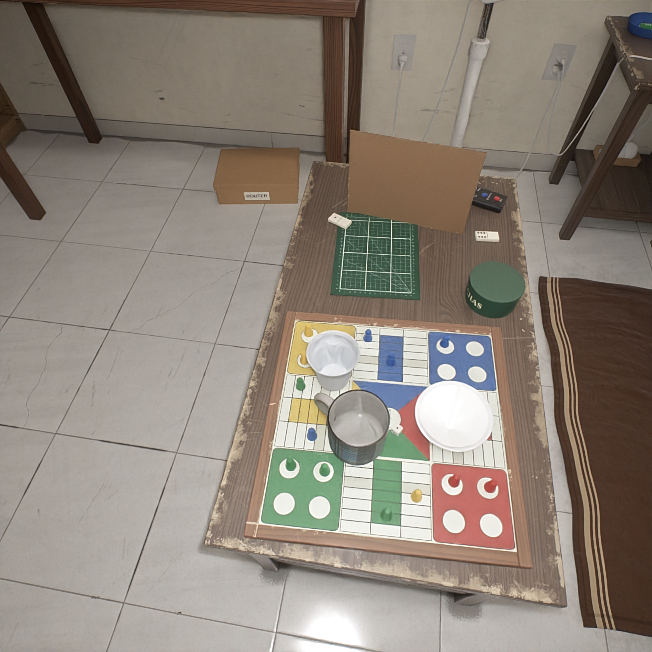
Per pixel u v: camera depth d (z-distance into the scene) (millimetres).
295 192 1668
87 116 1859
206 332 1380
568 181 1762
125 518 1077
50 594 988
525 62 1507
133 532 1059
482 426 694
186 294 1466
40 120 1980
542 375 1279
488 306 854
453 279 936
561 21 1399
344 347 766
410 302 903
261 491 683
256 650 927
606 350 1316
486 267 883
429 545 638
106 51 1697
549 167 1786
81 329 1393
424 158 895
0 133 1896
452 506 670
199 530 1059
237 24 1552
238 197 1686
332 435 656
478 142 1758
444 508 669
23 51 1747
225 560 1023
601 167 1344
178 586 994
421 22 1461
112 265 1543
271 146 1906
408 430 738
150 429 1204
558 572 629
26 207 1631
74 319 1415
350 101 1628
